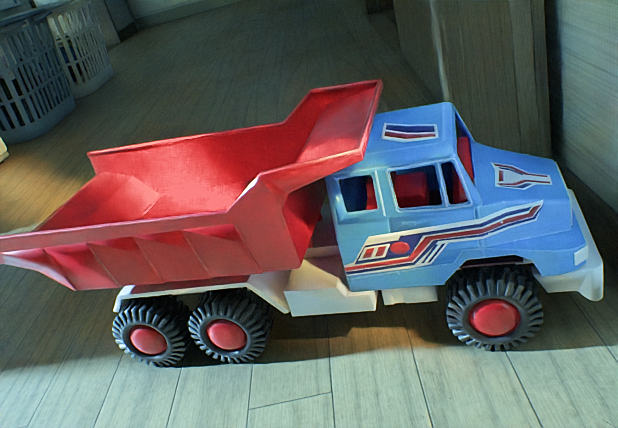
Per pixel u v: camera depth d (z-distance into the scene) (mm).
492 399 429
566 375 431
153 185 656
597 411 397
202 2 3498
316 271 499
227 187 628
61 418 534
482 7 597
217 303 505
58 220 568
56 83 1857
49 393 572
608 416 392
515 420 408
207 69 1850
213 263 462
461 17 695
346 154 395
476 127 756
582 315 481
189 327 526
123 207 613
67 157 1340
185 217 438
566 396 415
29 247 488
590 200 533
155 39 2901
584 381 422
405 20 1159
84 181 1147
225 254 452
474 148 510
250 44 2058
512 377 442
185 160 632
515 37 527
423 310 538
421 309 540
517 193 439
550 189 445
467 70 730
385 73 1279
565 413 403
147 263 473
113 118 1575
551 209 433
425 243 439
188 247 454
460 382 451
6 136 1590
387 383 469
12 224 1033
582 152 542
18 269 854
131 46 2899
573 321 477
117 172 658
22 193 1182
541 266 429
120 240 464
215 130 1227
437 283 456
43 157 1396
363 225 447
